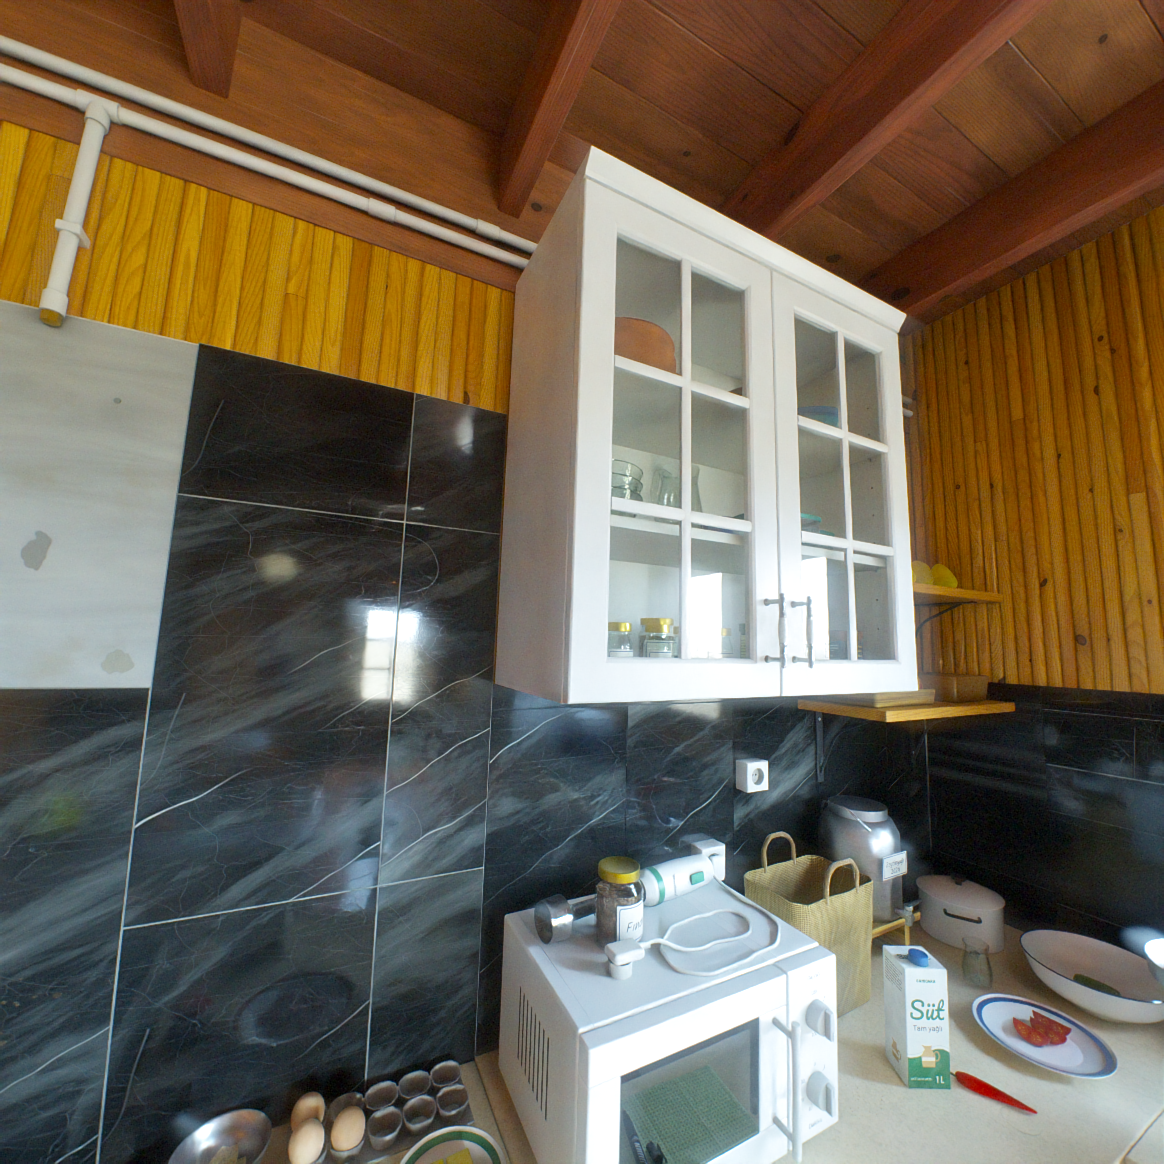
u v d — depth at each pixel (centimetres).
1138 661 115.5
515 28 87.7
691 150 109.4
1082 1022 97.2
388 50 91.5
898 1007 85.4
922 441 164.7
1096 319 127.0
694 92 97.5
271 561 80.2
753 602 83.8
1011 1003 100.5
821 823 122.9
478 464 97.7
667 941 75.9
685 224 85.1
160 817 70.7
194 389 77.7
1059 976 99.3
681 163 112.5
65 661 67.8
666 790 109.9
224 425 79.1
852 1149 71.7
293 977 75.9
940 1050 82.6
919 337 168.2
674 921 85.7
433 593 91.4
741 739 121.1
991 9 70.0
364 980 80.1
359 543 86.5
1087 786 120.9
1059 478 132.1
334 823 80.5
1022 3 67.7
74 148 74.1
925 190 116.8
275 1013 74.3
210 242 81.2
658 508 76.6
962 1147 72.0
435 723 89.3
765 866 111.5
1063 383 132.6
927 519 161.3
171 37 80.8
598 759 103.2
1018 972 112.9
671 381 80.5
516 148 95.5
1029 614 135.1
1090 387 127.2
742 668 80.9
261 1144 67.7
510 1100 78.5
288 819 77.7
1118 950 108.5
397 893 83.6
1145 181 93.0
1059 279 134.6
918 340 168.4
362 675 84.6
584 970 72.1
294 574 81.5
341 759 81.9
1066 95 94.8
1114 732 117.5
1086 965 110.5
